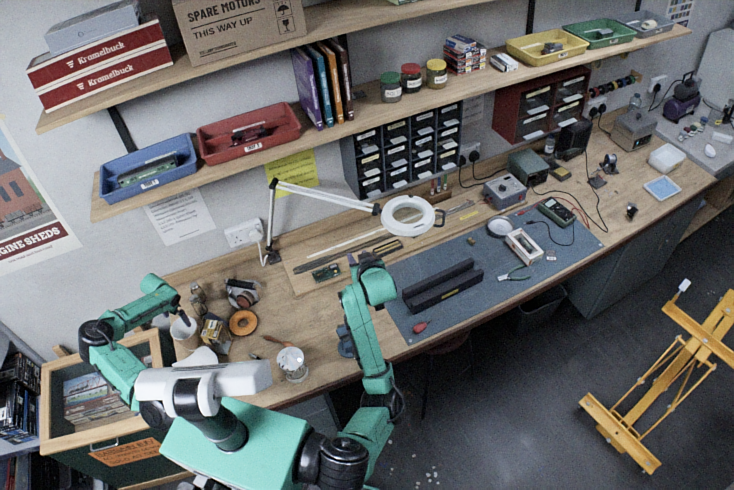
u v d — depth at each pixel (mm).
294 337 1510
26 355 1671
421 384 2137
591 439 1736
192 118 1354
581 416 1834
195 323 1499
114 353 900
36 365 1732
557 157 1882
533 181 1868
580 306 2175
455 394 2064
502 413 1941
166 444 720
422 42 1480
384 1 1204
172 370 655
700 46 2123
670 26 1584
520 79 1408
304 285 1655
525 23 1578
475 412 1973
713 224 2513
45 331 1665
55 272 1506
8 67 1027
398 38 1438
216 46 1015
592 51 1506
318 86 1258
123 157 1284
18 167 1211
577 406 1877
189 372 641
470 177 1995
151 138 1342
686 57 2131
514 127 1704
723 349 1457
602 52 1494
